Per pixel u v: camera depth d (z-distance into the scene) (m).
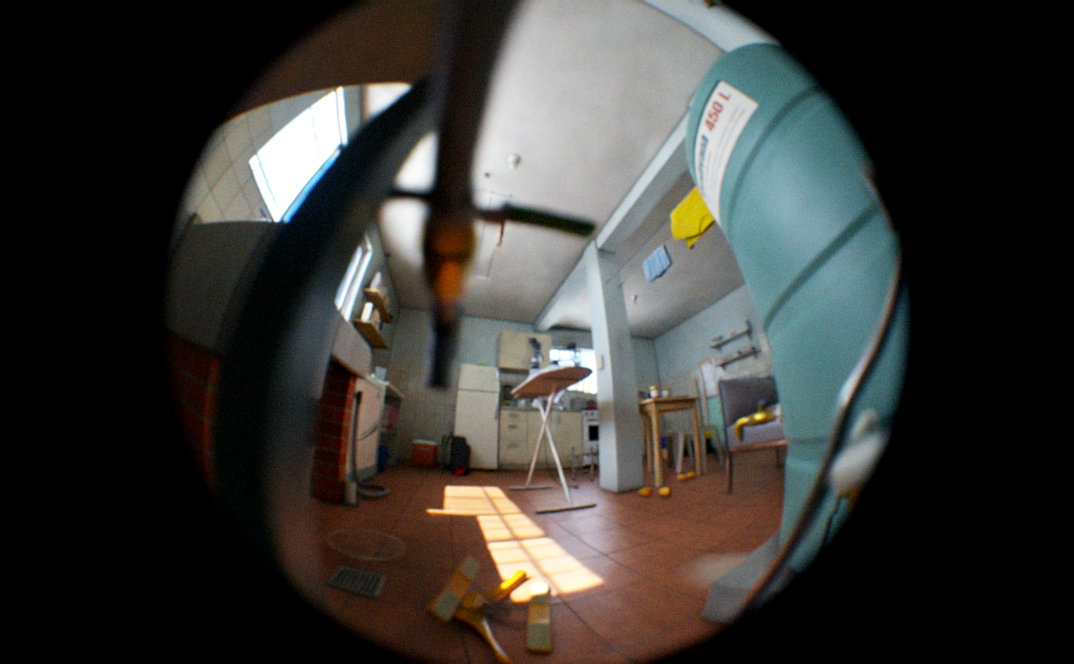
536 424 3.420
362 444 1.457
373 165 0.090
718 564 0.404
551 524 1.049
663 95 1.283
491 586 0.463
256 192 0.676
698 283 3.435
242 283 0.351
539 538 0.863
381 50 0.166
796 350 0.300
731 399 1.267
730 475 1.095
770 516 0.567
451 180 0.091
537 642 0.214
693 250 2.803
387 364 3.692
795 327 0.301
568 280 3.363
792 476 0.270
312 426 0.067
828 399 0.210
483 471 2.931
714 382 3.603
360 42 0.143
